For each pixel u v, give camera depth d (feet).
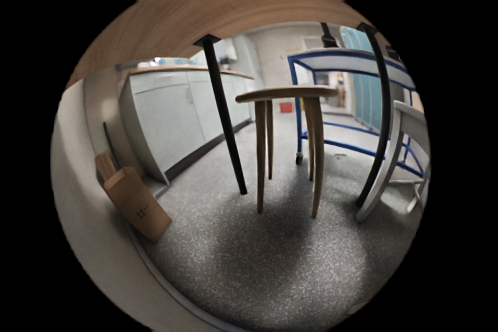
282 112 8.582
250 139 4.301
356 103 3.855
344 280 0.373
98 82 1.014
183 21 0.392
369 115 2.820
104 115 1.717
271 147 1.734
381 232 0.494
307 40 6.501
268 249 1.061
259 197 1.411
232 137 1.486
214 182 2.420
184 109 2.775
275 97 0.680
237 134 5.253
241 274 0.847
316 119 0.809
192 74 2.743
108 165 1.262
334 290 0.339
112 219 0.851
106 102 1.647
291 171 2.203
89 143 1.217
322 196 1.478
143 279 0.395
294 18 0.450
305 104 1.183
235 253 1.089
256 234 1.271
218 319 0.330
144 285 0.320
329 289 0.385
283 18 0.492
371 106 2.463
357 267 0.399
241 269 0.901
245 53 5.884
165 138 2.401
